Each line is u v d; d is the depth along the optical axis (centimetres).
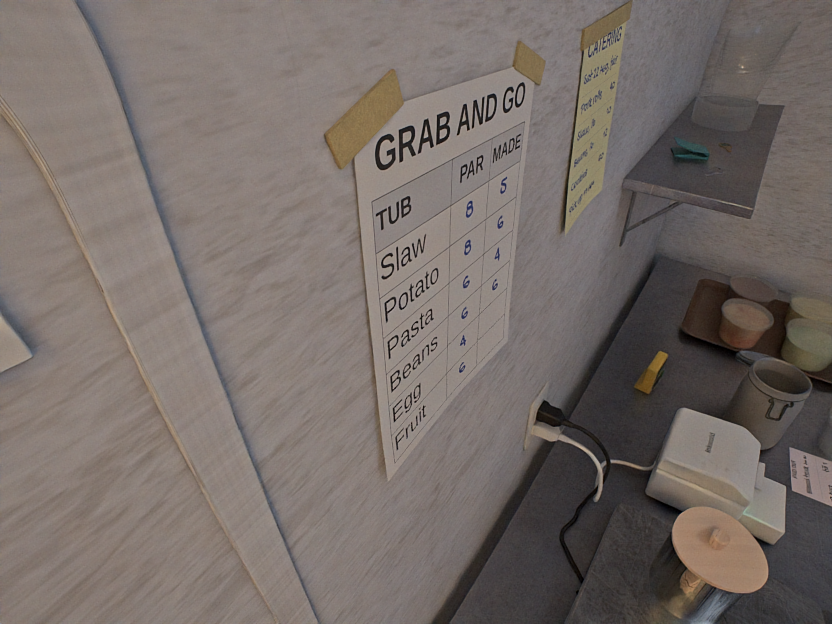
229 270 20.1
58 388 15.7
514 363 61.5
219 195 18.5
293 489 29.4
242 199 19.4
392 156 26.2
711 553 58.8
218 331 20.7
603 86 53.1
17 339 13.9
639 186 77.7
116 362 17.2
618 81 58.3
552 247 58.1
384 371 33.2
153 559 21.7
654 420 100.4
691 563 57.9
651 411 102.4
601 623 64.4
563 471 91.3
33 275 14.0
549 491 88.0
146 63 14.6
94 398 16.9
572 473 90.9
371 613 48.6
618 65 55.5
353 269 27.0
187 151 16.8
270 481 27.2
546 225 53.3
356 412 32.6
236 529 25.5
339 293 26.7
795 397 83.8
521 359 63.7
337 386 29.6
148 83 14.8
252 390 23.6
